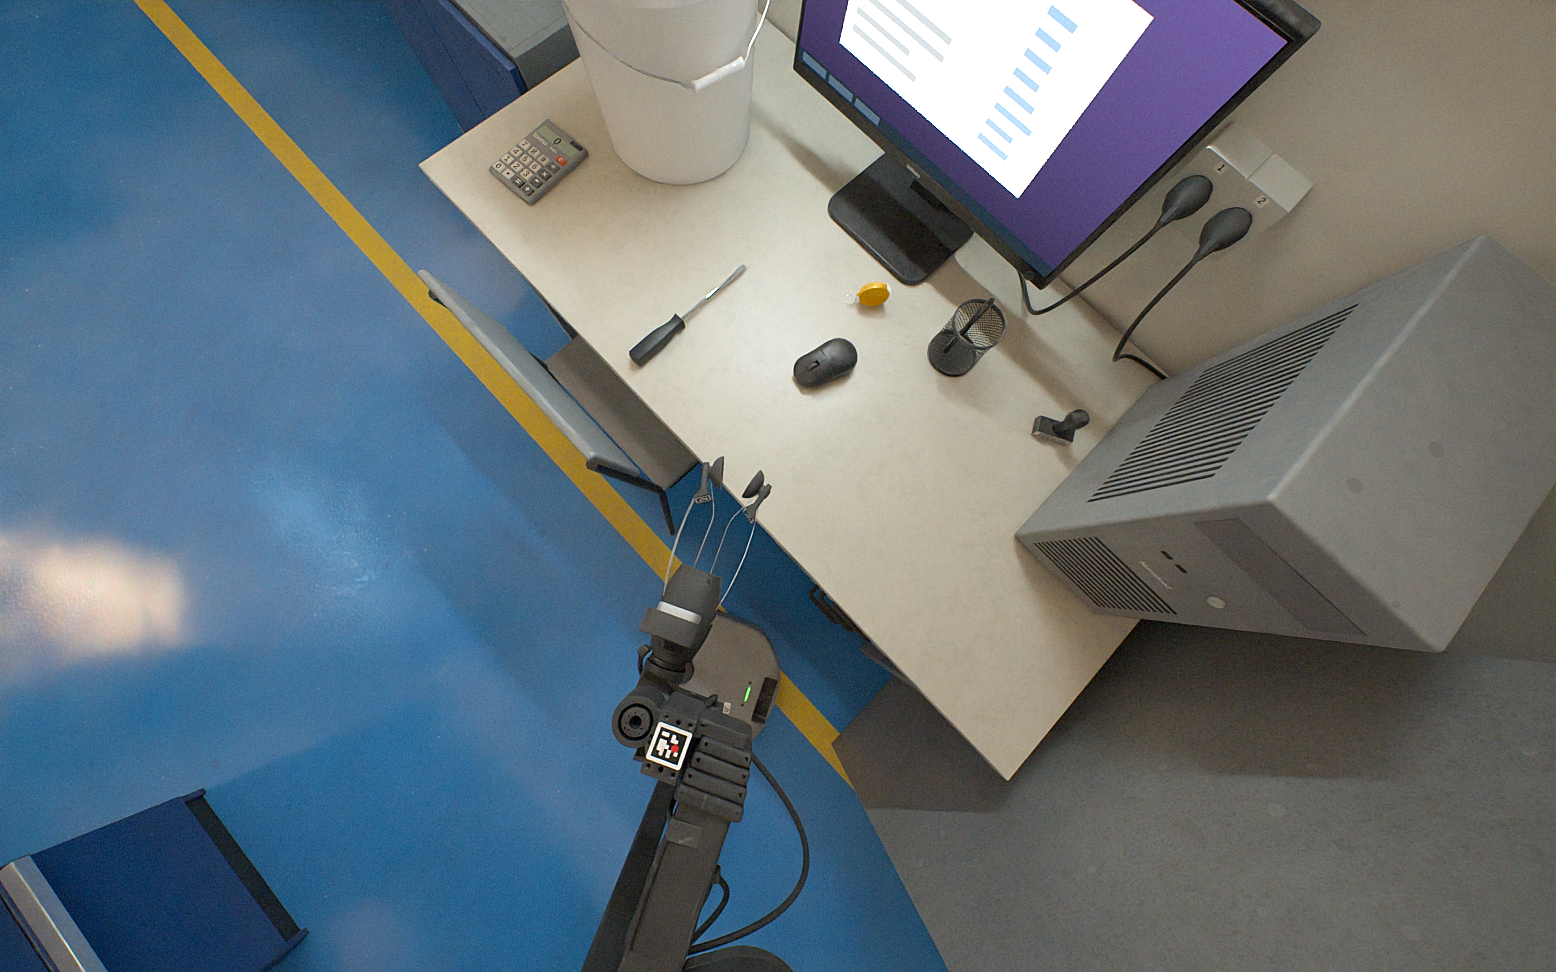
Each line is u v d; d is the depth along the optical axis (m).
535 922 1.221
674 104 0.654
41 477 1.365
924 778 0.897
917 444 0.734
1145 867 0.500
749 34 0.637
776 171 0.814
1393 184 0.475
